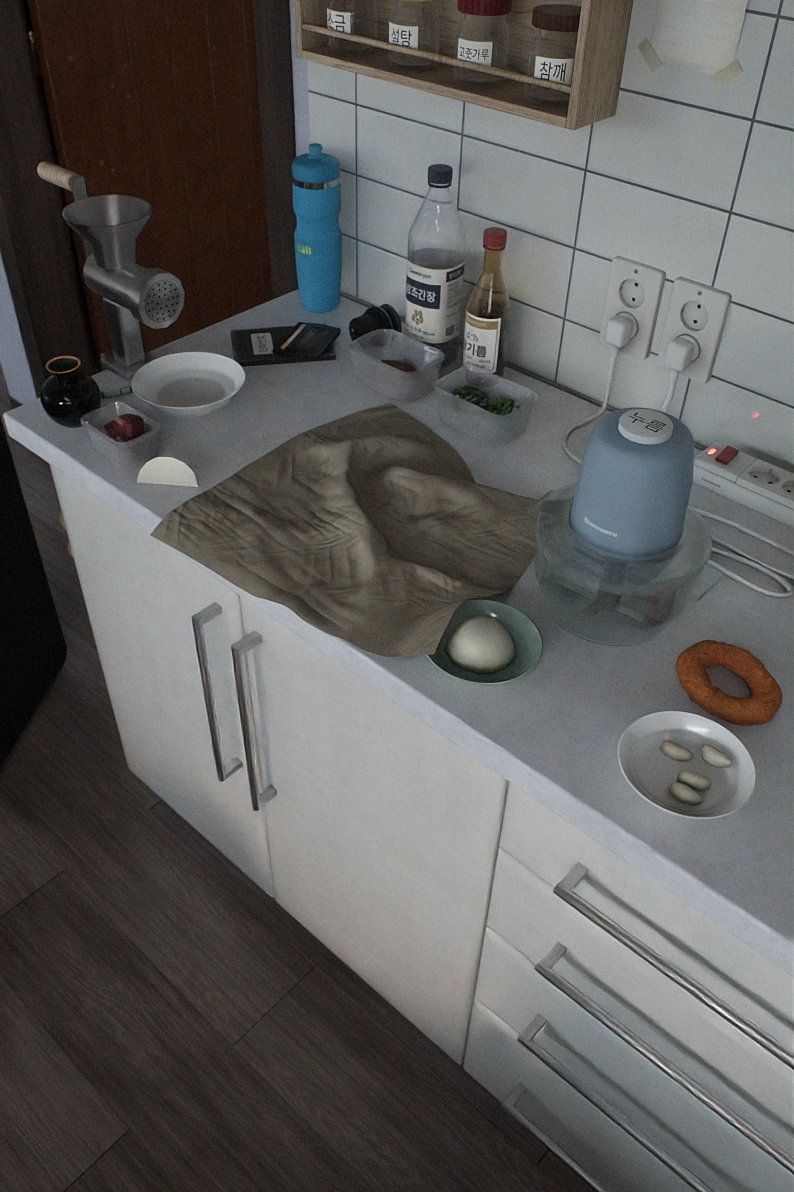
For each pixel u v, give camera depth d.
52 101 2.199
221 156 2.616
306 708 1.164
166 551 1.215
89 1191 1.370
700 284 1.178
